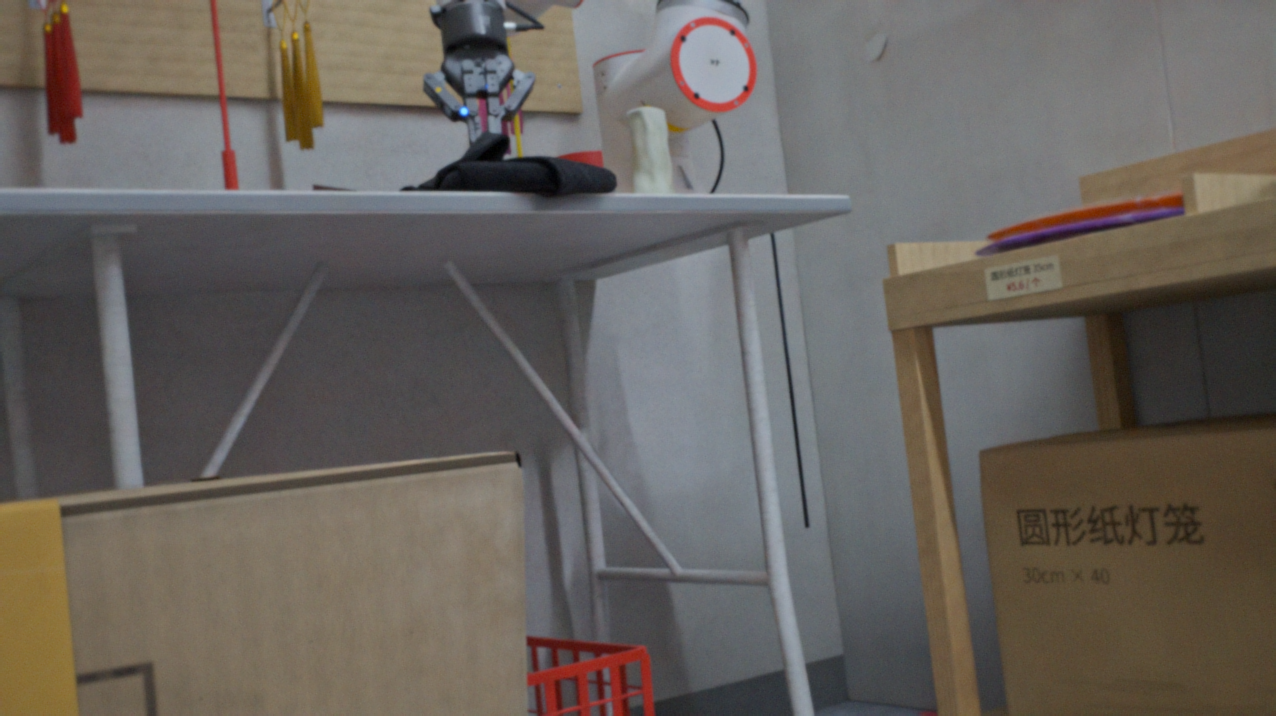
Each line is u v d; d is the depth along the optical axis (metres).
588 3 2.258
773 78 2.474
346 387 1.949
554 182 1.471
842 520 2.405
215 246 1.471
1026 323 2.071
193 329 1.834
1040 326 2.051
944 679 1.684
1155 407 1.908
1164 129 1.872
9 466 1.688
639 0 2.319
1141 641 1.496
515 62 2.149
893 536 2.312
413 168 2.045
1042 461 1.581
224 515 0.304
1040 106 2.028
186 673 0.296
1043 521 1.584
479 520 0.334
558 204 1.505
